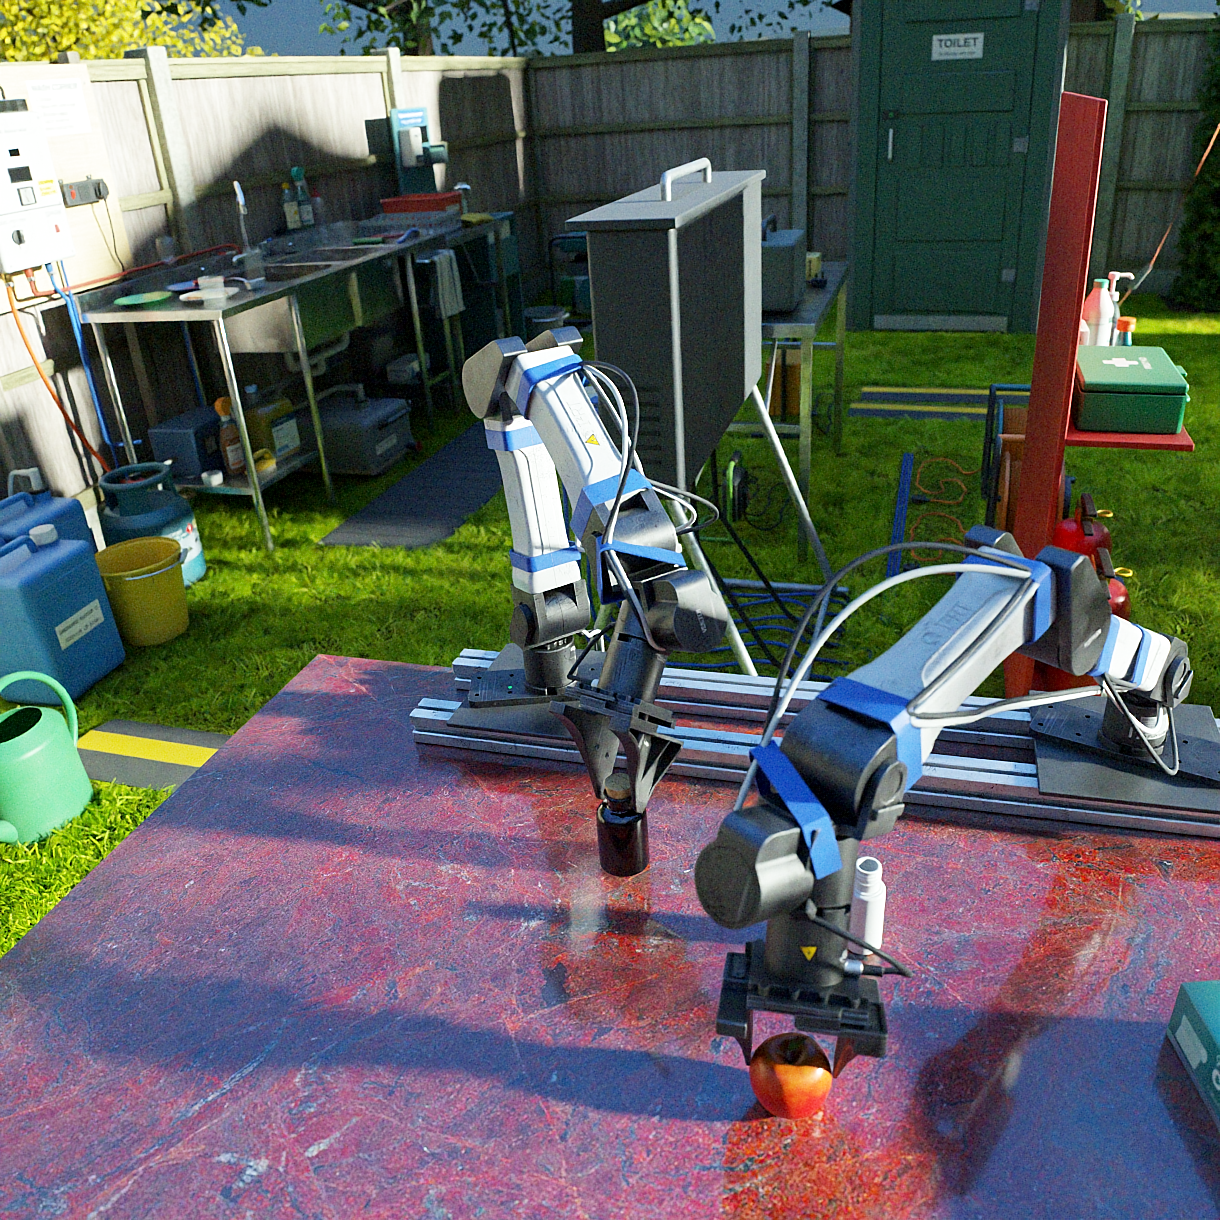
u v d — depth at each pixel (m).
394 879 1.037
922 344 5.802
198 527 3.985
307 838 1.103
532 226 7.576
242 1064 0.842
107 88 3.642
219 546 3.729
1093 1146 0.726
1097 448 4.109
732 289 2.424
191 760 2.520
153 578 3.025
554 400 0.997
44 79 3.211
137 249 3.866
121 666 3.021
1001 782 1.048
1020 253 5.723
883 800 0.666
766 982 0.692
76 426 3.666
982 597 0.736
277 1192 0.737
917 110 5.538
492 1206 0.719
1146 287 6.676
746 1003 0.710
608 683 0.963
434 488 4.202
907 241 5.876
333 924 0.984
